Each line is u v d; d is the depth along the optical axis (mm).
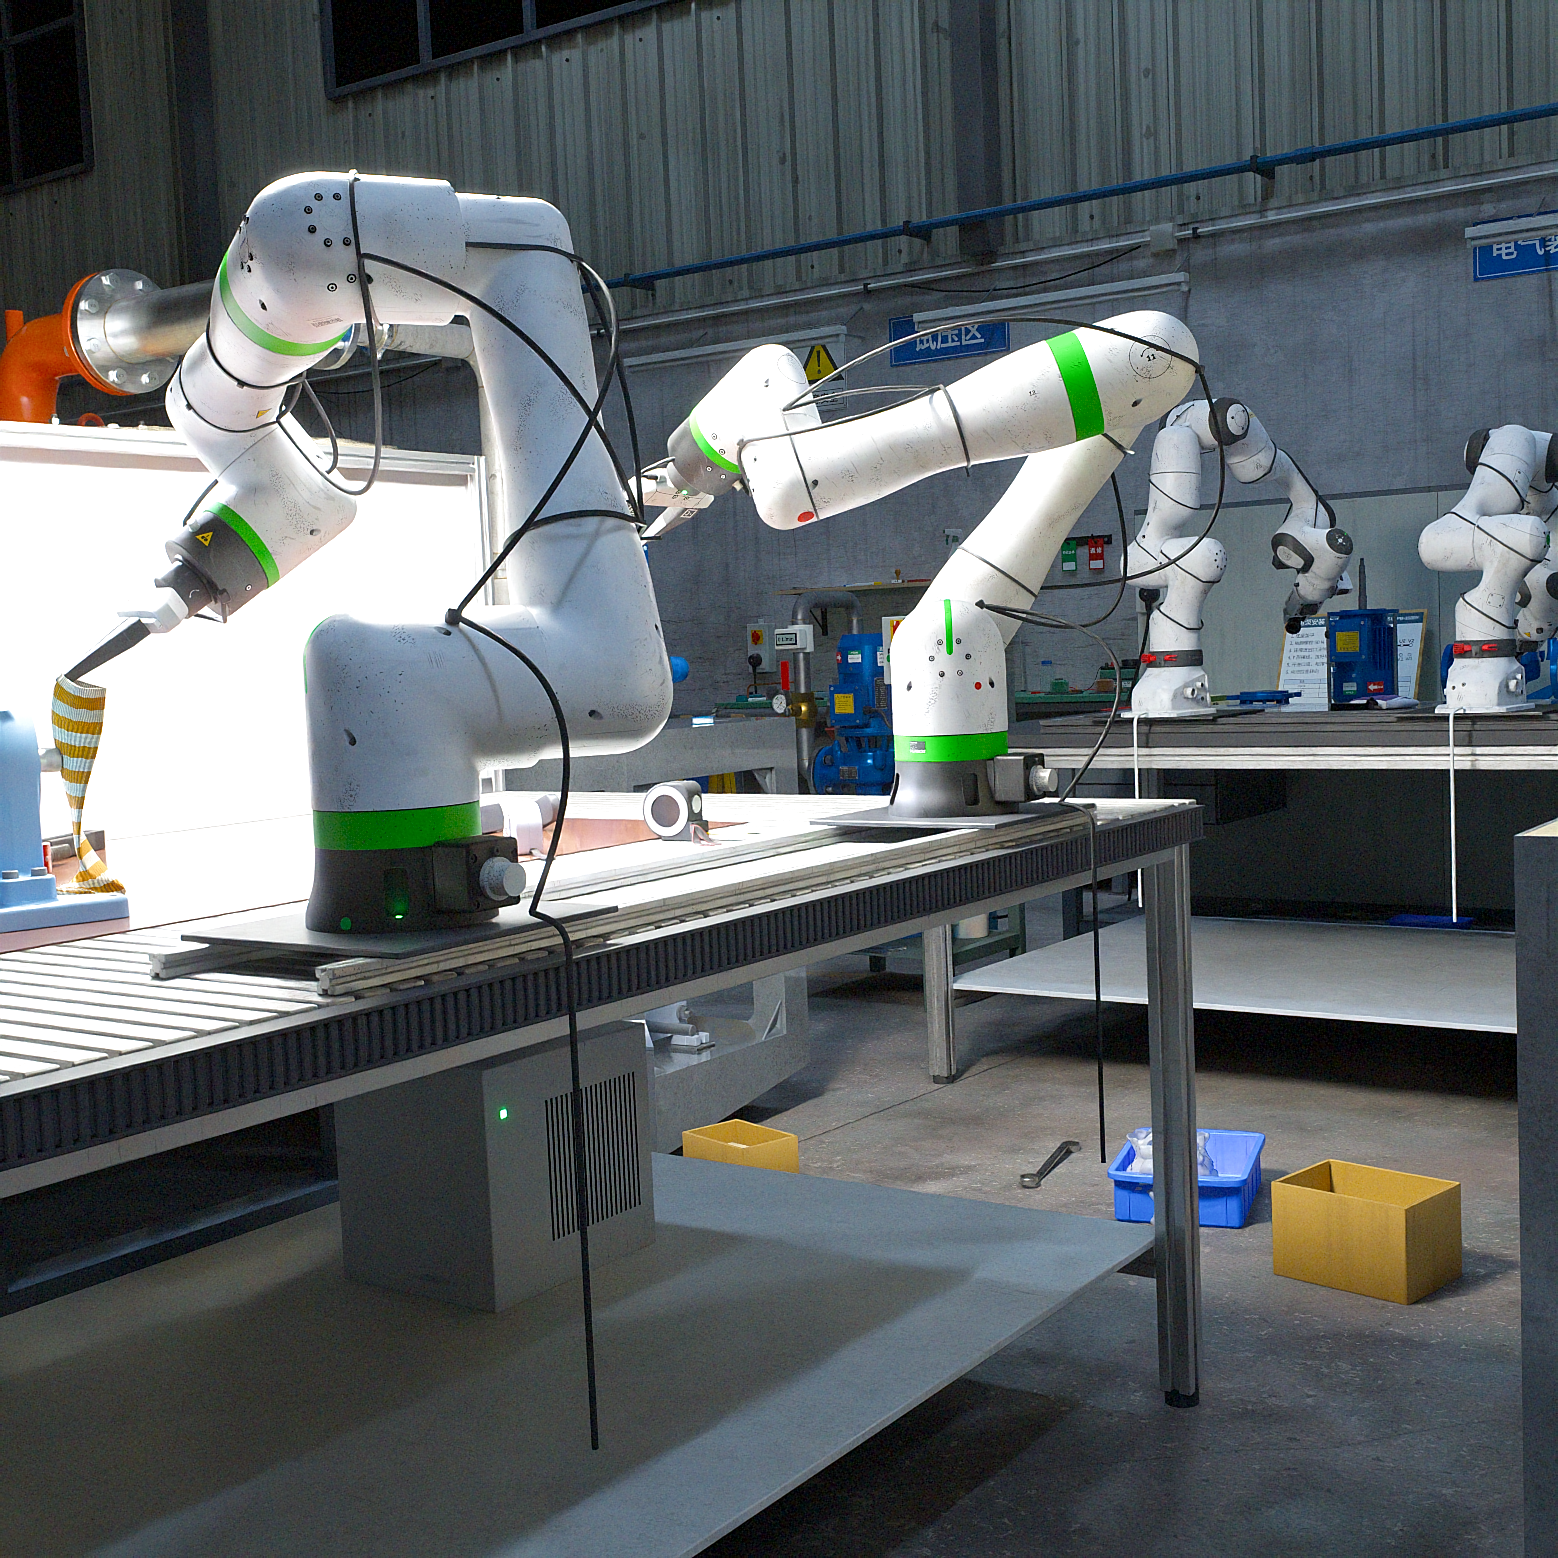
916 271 8743
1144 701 4233
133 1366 2344
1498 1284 3095
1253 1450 2518
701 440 2371
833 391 9050
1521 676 3871
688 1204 2918
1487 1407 2621
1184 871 2623
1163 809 2539
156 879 2190
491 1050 1521
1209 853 6364
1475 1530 2273
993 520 2447
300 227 1607
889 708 5642
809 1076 4778
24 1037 1290
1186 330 2230
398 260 1647
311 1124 4511
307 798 3037
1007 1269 2558
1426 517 5865
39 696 2649
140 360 3468
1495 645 3852
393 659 1513
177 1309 2545
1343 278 7638
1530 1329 1525
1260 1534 2287
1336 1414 2620
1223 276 7919
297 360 1769
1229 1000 4292
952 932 5860
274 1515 1918
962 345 8637
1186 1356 2651
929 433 2248
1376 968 4599
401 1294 2565
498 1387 2226
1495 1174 3696
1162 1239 2657
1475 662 3865
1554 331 7204
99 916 1849
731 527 9462
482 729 1550
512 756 1586
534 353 1679
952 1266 2580
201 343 1907
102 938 1745
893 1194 2923
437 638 1537
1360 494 5979
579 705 1588
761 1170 3087
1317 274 7696
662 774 3999
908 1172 3889
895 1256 2632
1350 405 7666
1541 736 3751
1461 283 7381
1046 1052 4930
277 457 2020
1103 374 2215
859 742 5763
